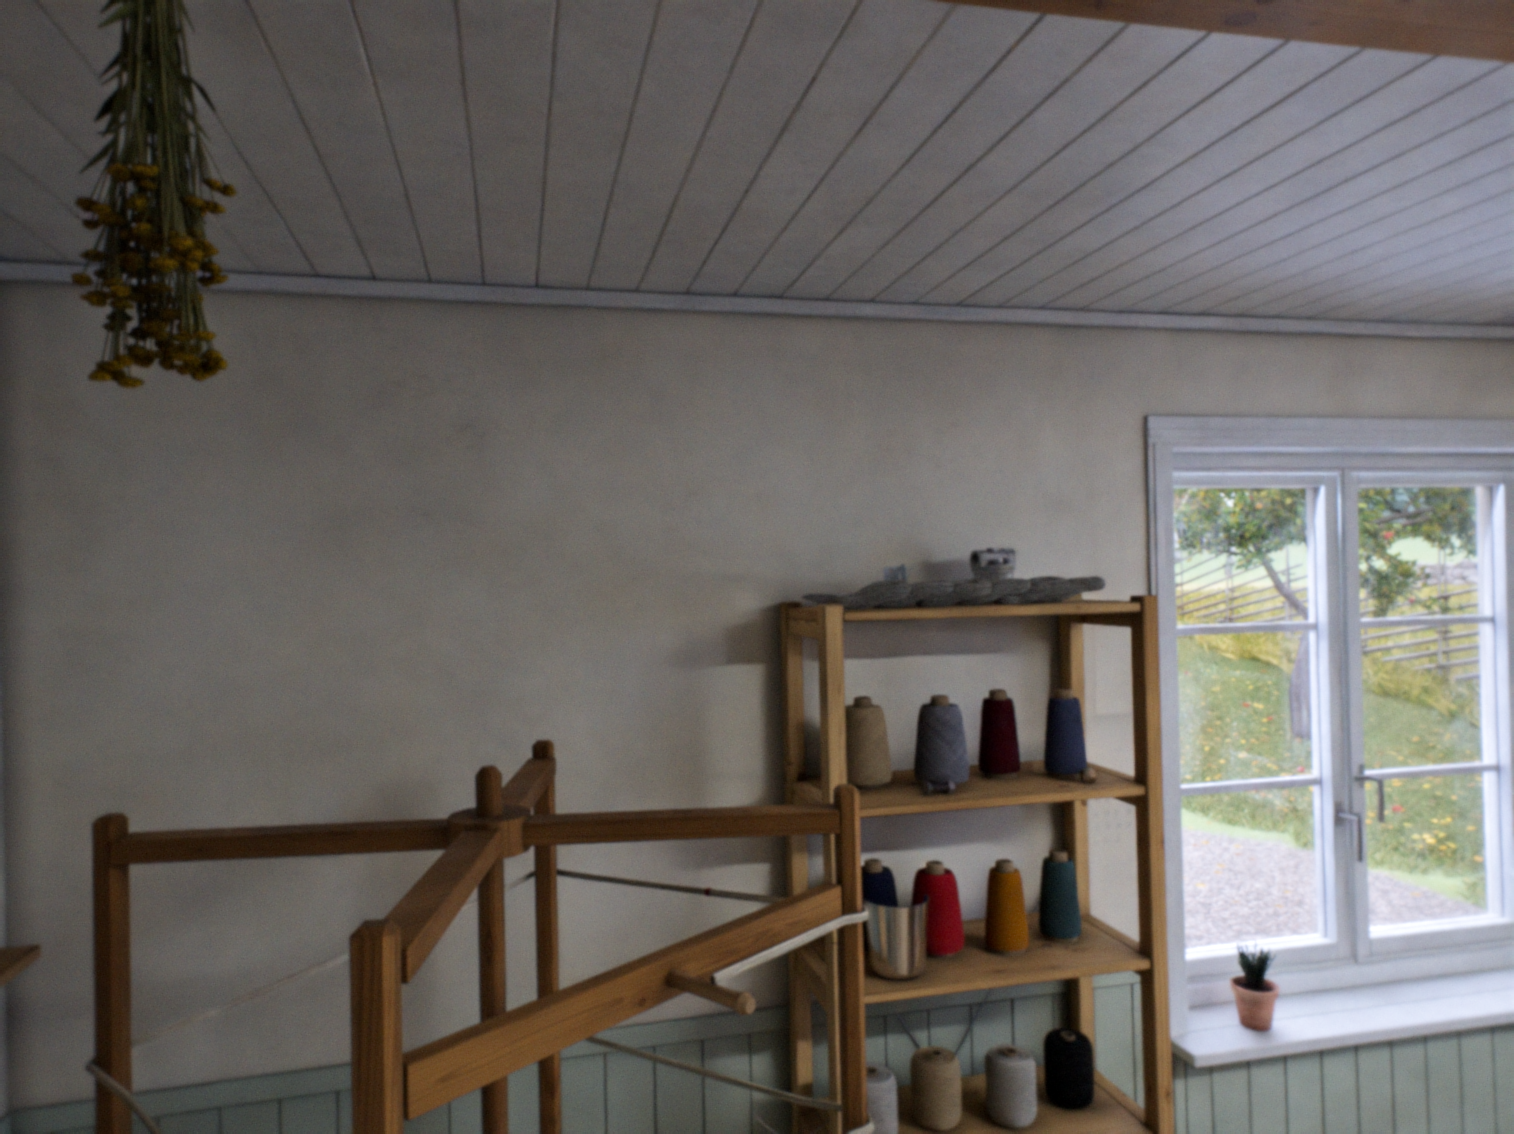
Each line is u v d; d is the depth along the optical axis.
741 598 2.011
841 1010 1.254
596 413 1.945
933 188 1.467
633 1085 1.956
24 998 1.717
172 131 0.527
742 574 2.011
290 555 1.816
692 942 1.063
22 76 1.104
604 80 1.129
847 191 1.470
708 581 1.995
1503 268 1.964
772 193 1.470
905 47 1.074
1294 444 2.317
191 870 1.777
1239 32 0.853
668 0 0.977
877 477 2.080
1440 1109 2.400
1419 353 2.399
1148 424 2.218
